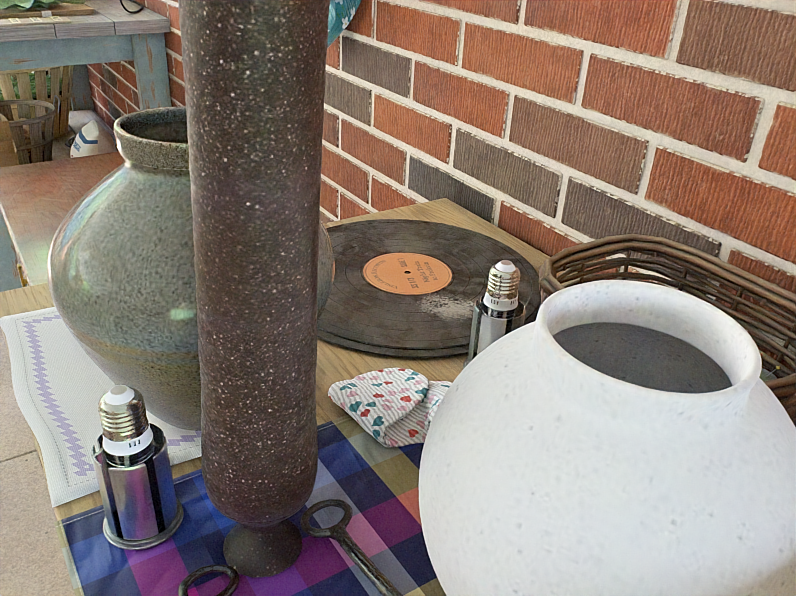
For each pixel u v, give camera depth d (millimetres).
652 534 272
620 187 749
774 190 606
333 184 1320
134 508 427
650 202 724
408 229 883
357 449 533
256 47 275
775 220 612
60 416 546
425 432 547
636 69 696
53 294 450
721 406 282
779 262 621
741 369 313
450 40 926
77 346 631
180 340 426
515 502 293
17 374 590
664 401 276
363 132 1175
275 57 280
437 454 341
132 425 410
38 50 1845
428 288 751
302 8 277
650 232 729
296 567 436
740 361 316
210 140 297
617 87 721
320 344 657
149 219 428
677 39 653
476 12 870
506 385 325
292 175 308
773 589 282
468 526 309
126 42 1958
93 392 575
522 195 883
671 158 686
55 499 472
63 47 1875
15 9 1853
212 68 281
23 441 1571
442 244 849
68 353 621
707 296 642
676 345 391
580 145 782
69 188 1588
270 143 296
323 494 491
